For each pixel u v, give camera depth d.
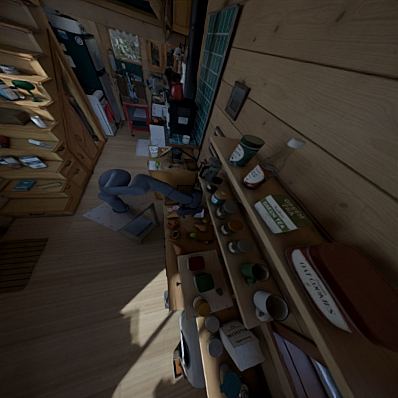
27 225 1.546
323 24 0.347
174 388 1.041
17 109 1.364
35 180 1.566
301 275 0.266
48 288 1.249
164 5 1.398
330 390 0.456
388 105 0.257
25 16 1.326
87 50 2.086
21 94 1.378
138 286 1.403
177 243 0.970
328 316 0.223
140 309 1.292
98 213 0.973
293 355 0.512
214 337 0.733
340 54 0.319
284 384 0.548
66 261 1.408
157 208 2.079
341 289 0.204
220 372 0.655
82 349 1.067
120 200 0.898
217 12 0.840
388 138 0.259
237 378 0.620
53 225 1.605
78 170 1.853
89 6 1.413
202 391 1.061
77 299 1.243
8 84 1.347
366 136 0.287
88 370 1.011
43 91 1.435
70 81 1.862
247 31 0.632
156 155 1.582
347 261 0.241
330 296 0.219
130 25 1.563
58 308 1.181
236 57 0.732
